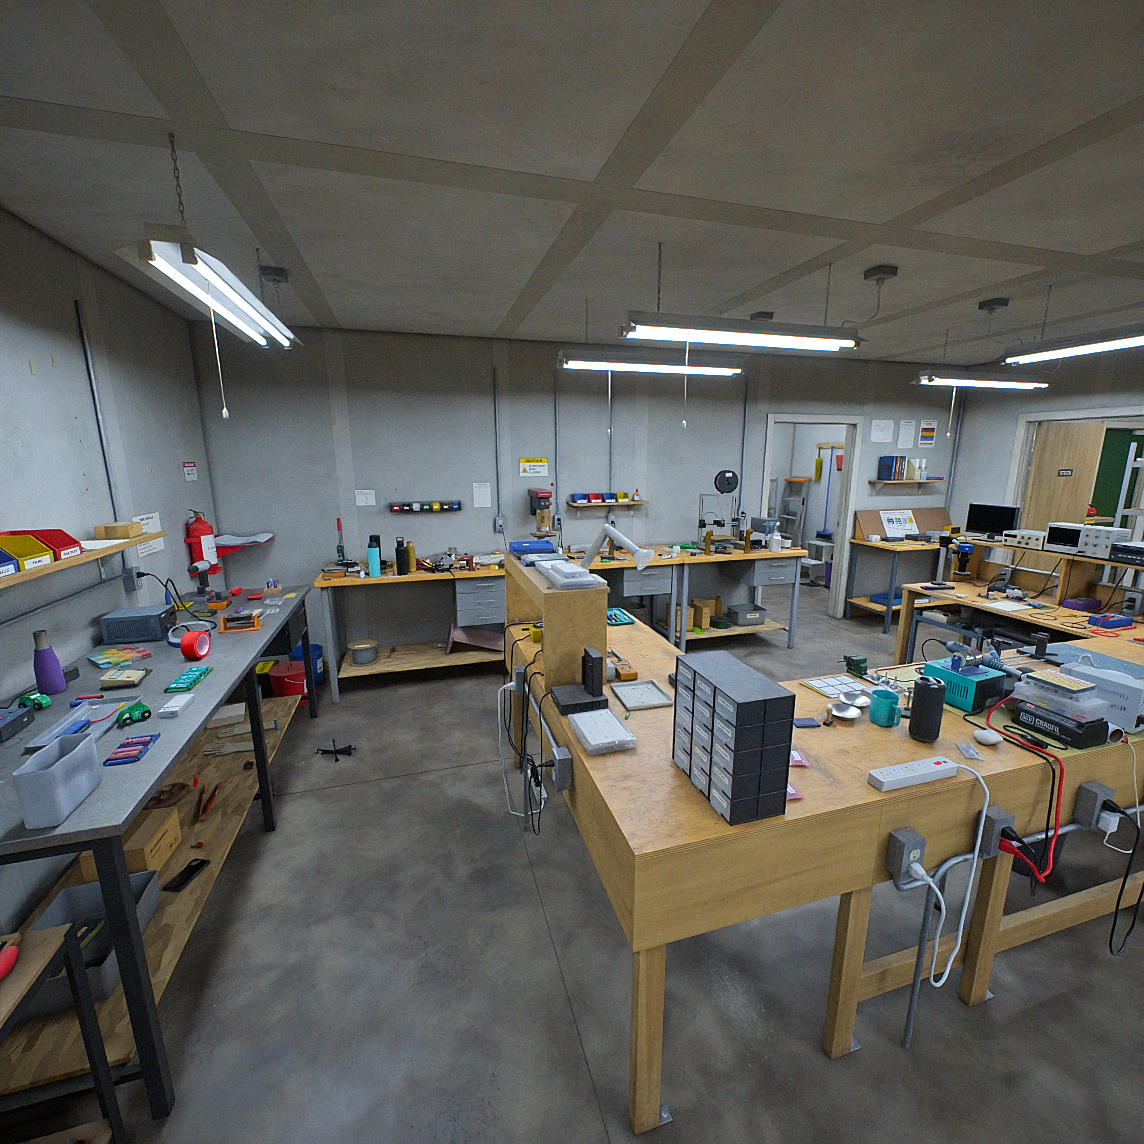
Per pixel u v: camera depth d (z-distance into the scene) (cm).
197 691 188.8
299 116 144.9
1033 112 144.1
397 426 410.3
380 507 418.6
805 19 113.1
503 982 177.2
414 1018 165.9
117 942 128.8
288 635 301.4
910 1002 154.2
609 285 289.5
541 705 204.4
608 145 158.8
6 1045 141.9
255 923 199.8
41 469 209.6
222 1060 154.5
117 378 268.5
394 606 437.1
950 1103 143.8
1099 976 178.6
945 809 143.0
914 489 566.9
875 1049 156.9
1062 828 157.7
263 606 295.6
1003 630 301.4
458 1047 157.7
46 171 172.4
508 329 389.3
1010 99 138.8
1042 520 531.3
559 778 164.5
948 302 323.3
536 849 237.0
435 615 448.2
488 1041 159.3
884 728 169.9
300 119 146.2
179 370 341.9
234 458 383.8
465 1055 155.6
